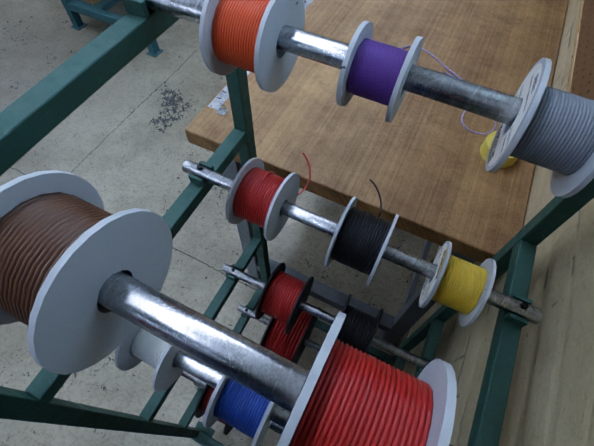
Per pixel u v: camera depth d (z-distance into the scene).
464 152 0.847
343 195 0.790
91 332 0.210
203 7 0.309
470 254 0.749
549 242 0.605
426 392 0.171
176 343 0.192
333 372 0.169
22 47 2.466
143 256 0.229
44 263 0.186
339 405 0.160
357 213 0.530
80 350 0.208
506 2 1.171
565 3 1.175
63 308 0.182
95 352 0.222
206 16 0.312
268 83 0.344
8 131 0.289
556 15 1.139
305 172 0.812
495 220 0.756
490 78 0.980
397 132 0.876
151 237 0.228
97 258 0.191
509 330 0.494
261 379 0.180
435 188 0.795
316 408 0.159
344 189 0.790
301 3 0.340
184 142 2.046
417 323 1.437
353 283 1.639
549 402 0.425
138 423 0.744
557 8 1.159
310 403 0.160
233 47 0.327
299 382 0.179
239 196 0.550
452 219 0.756
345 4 1.150
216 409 0.419
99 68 0.341
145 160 1.979
